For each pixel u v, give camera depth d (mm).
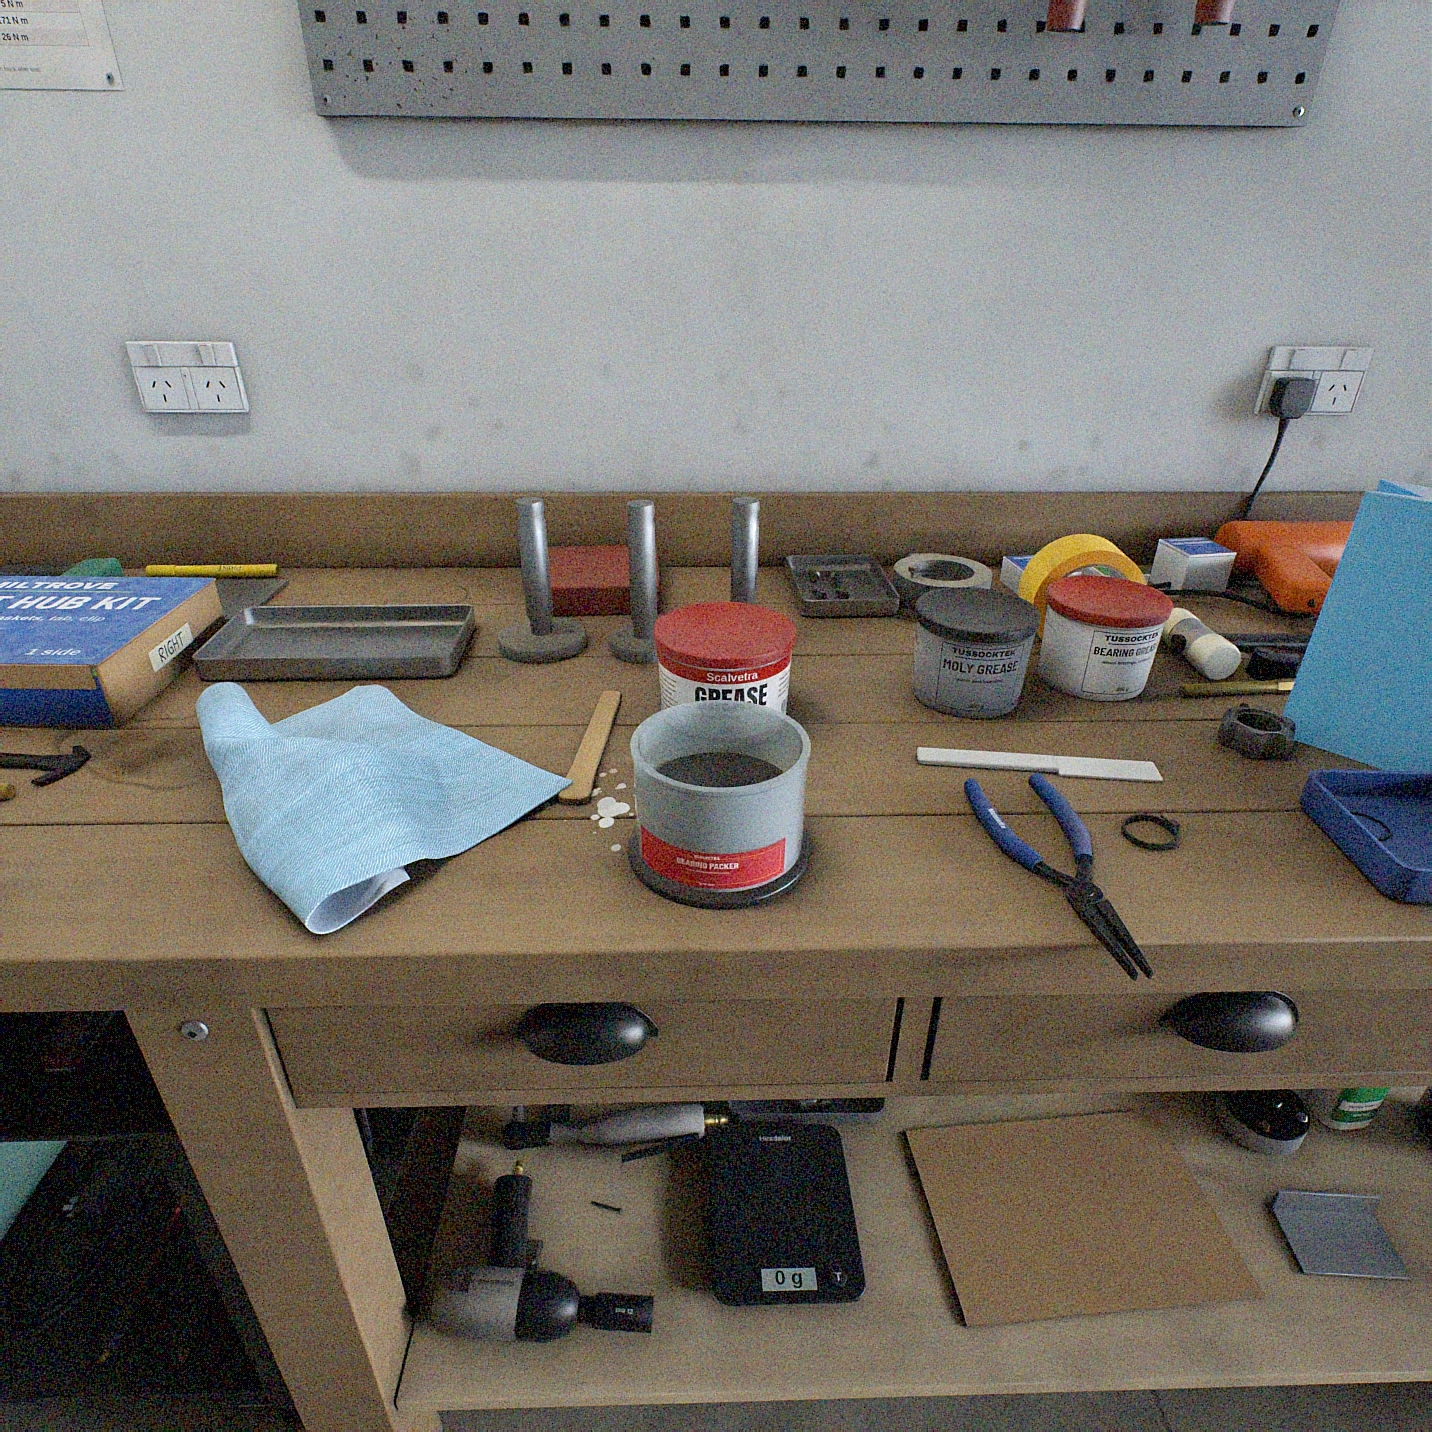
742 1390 932
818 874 617
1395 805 686
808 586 1076
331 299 1003
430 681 862
